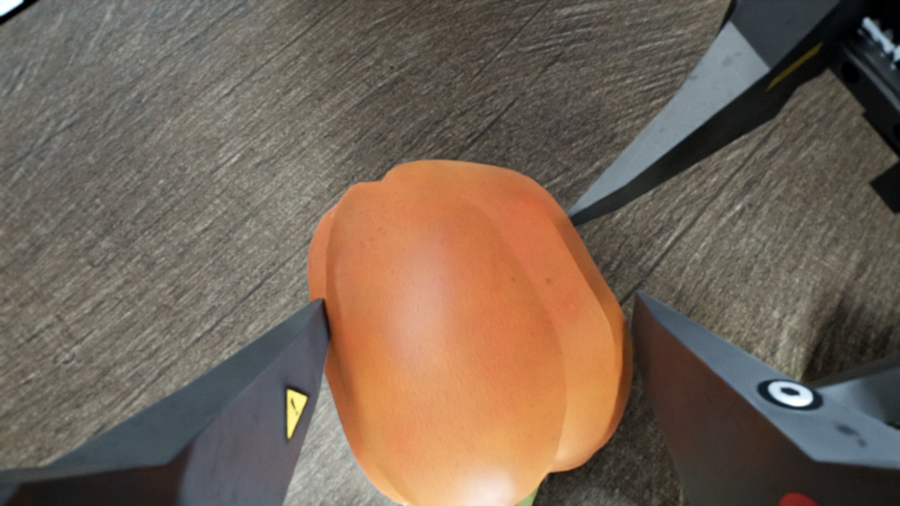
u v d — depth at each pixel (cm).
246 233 38.7
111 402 34.3
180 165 40.8
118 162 40.8
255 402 9.4
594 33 46.0
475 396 10.4
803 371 35.4
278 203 39.7
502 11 46.8
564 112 42.9
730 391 8.5
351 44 45.3
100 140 41.5
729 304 37.1
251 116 42.5
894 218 39.7
